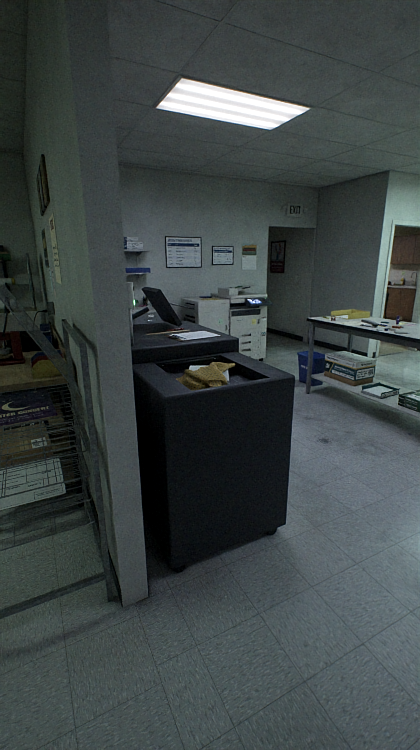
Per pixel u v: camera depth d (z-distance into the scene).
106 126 1.143
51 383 2.034
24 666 1.406
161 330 2.589
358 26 1.999
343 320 3.920
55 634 1.527
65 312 2.219
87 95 1.100
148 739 1.188
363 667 1.397
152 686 1.337
